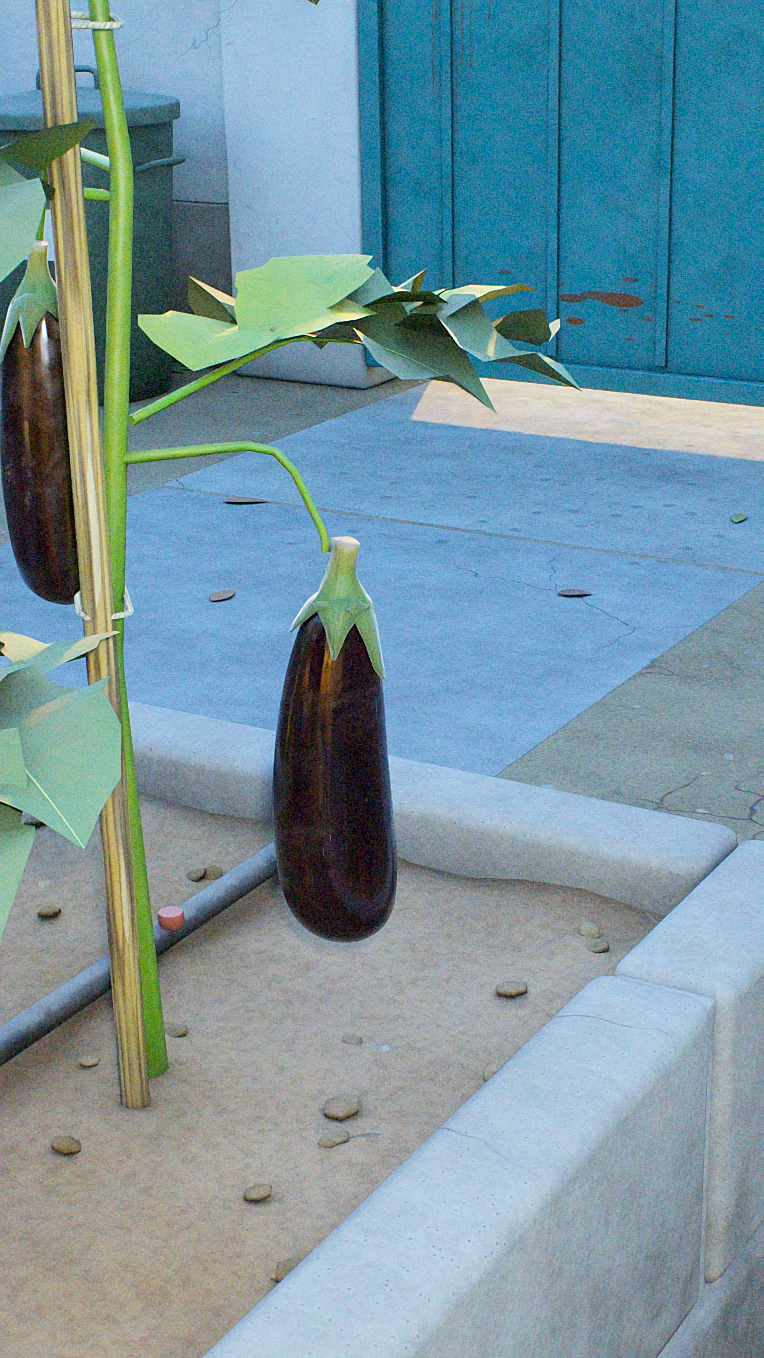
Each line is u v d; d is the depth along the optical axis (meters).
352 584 0.907
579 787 2.126
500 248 3.669
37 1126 0.957
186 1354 0.811
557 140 3.543
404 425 3.629
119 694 0.900
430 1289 0.781
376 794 0.929
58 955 1.118
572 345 3.654
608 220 3.547
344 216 3.807
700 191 3.446
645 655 2.494
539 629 2.591
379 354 0.945
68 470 0.951
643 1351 0.977
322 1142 0.937
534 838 1.178
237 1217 0.891
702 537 2.954
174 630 2.614
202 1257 0.862
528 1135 0.875
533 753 2.215
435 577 2.801
